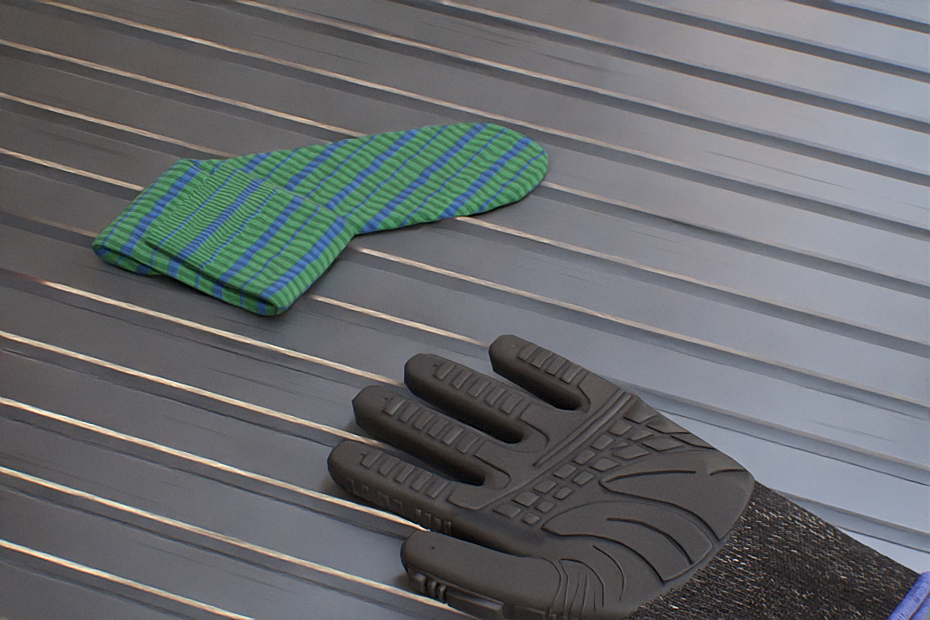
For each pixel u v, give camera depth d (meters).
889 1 1.361
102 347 1.207
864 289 1.224
